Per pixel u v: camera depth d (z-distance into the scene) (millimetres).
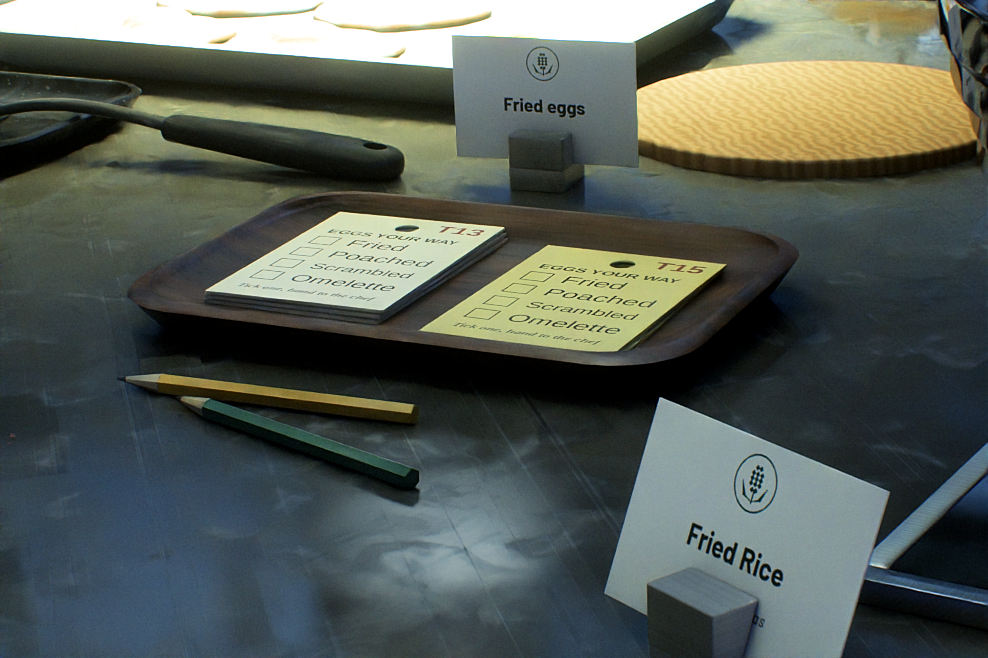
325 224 963
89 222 1030
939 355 832
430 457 764
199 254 923
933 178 1039
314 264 913
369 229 953
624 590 638
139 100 1235
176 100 1232
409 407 789
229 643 646
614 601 660
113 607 670
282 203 980
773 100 1147
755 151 1062
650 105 1148
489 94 1053
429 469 755
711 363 834
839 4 1382
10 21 1350
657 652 614
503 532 707
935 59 1247
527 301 868
